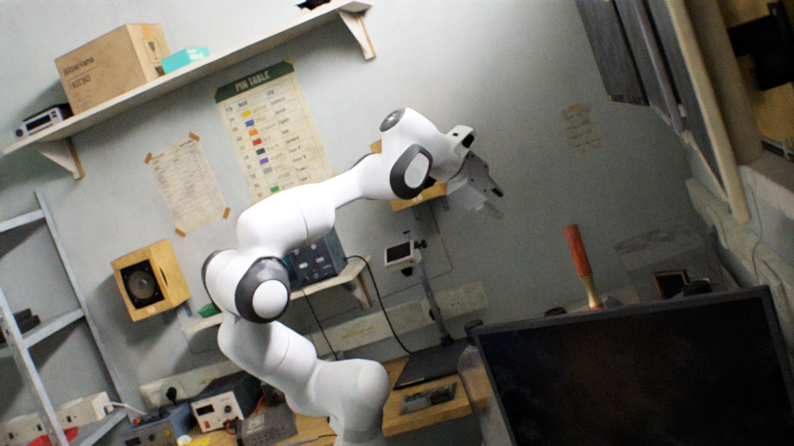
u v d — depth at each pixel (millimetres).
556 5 2528
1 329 2737
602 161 2591
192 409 3027
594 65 2541
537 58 2569
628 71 1743
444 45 2614
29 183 2981
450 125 2658
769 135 1225
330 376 1655
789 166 1105
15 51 2894
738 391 1125
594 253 2649
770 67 815
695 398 1169
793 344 1685
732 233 1856
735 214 690
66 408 2968
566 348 1280
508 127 2625
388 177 1656
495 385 1390
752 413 1121
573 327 1260
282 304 1468
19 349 2571
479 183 1773
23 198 2997
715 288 1872
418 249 2524
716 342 1123
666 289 2197
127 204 2920
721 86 706
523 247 2687
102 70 2575
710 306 1113
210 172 2835
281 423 2404
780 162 1147
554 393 1321
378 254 2782
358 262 2691
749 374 1107
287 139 2764
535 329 1305
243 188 2827
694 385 1164
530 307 2720
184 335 2966
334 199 1695
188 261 2916
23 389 3158
